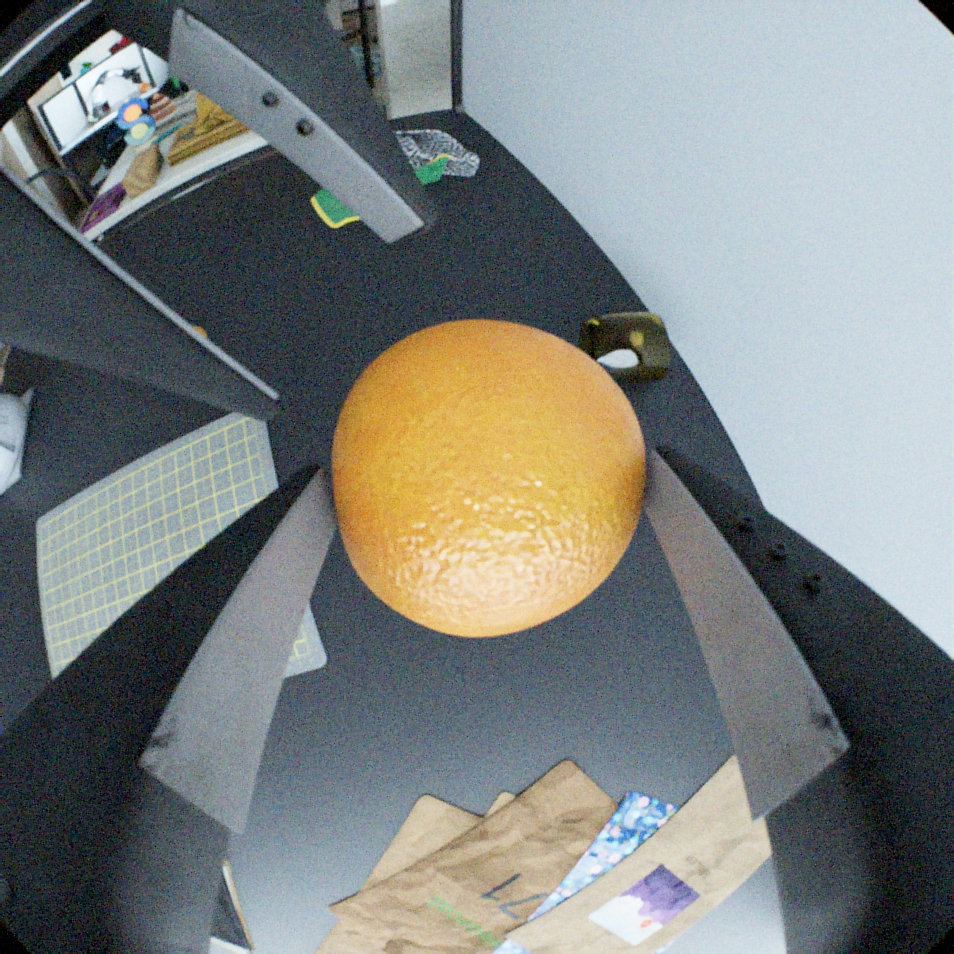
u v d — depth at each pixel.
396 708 0.363
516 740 0.354
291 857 0.297
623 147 0.398
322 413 0.461
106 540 0.402
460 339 0.082
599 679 0.373
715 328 0.414
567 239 0.562
